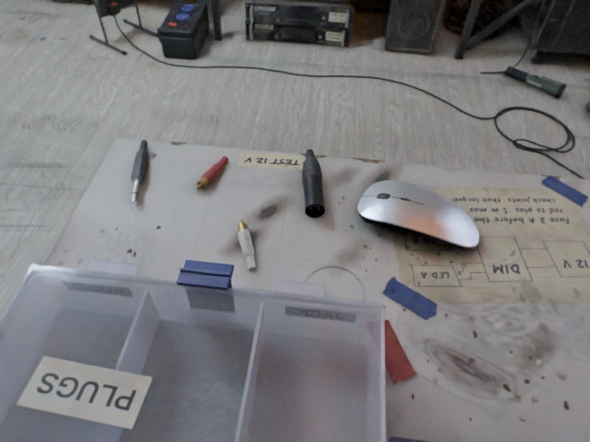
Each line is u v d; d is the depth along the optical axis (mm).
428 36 2093
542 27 1935
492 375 343
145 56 2073
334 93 1924
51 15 2298
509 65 2103
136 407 267
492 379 341
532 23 2124
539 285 396
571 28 1925
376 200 431
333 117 1818
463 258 413
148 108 1825
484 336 364
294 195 459
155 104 1843
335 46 2173
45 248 1369
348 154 1677
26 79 1933
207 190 460
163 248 412
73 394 271
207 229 427
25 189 1523
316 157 496
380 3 2373
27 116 1773
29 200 1492
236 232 426
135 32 2210
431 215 410
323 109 1850
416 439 313
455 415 324
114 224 428
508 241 427
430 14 2005
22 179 1552
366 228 433
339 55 2121
